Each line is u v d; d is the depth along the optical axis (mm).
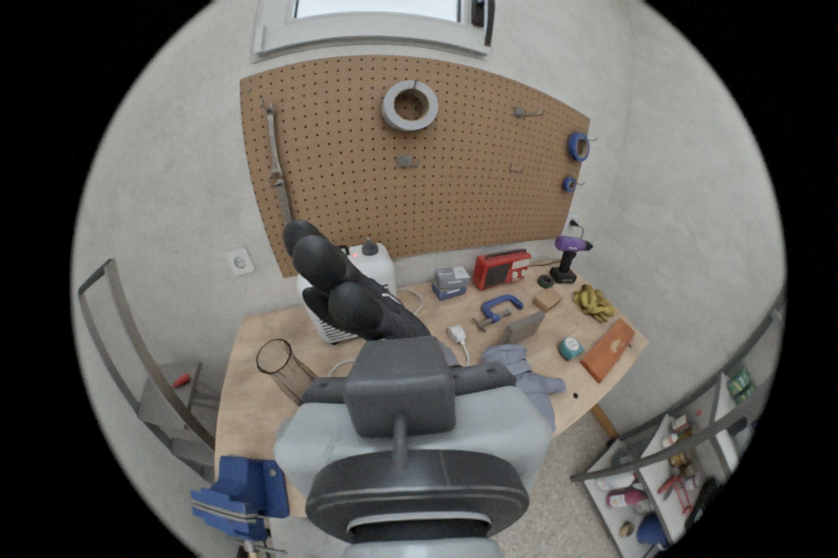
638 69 275
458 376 87
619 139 581
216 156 268
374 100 335
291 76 229
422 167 477
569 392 405
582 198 749
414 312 615
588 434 910
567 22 206
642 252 695
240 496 123
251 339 480
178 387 304
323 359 469
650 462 297
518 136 482
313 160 376
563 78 376
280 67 202
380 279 426
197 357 560
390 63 283
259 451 255
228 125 240
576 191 712
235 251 426
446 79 338
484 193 579
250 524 85
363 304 94
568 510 540
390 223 548
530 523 537
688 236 428
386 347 74
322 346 499
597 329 562
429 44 277
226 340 585
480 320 598
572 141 503
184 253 345
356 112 341
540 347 519
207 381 666
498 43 290
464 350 516
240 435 267
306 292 168
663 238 563
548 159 557
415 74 315
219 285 460
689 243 429
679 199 427
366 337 107
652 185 544
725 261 251
